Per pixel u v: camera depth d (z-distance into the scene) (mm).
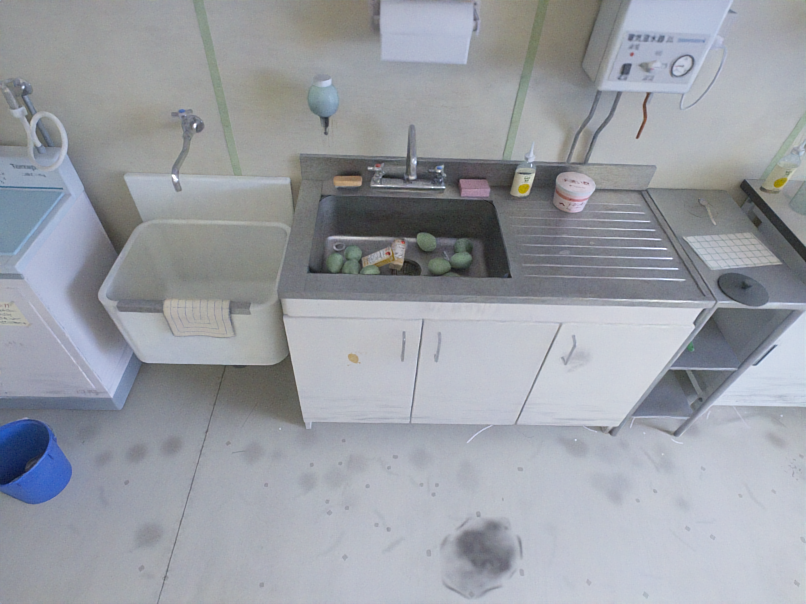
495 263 1530
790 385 1852
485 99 1456
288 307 1327
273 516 1645
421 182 1600
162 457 1772
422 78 1409
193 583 1499
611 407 1723
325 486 1723
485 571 1555
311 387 1617
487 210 1610
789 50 1357
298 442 1833
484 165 1599
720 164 1623
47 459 1552
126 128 1518
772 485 1792
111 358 1784
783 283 1375
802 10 1283
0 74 1394
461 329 1395
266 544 1584
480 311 1344
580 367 1539
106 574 1507
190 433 1841
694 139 1556
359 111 1481
